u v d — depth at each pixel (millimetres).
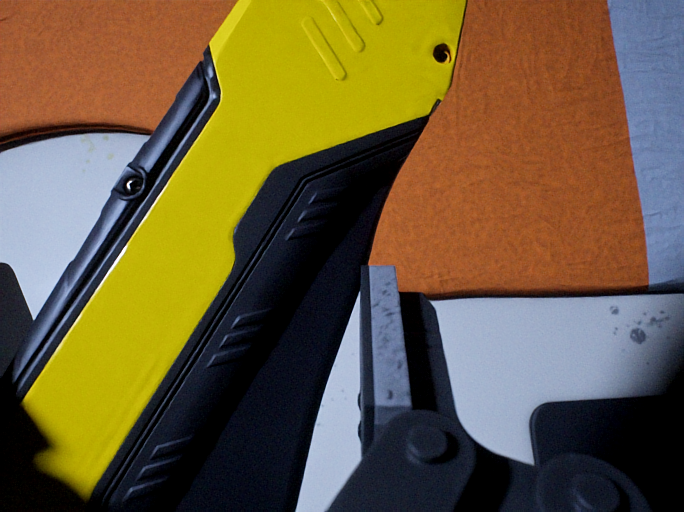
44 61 293
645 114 270
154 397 95
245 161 101
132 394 95
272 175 101
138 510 93
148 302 97
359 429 92
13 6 309
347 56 106
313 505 237
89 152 287
